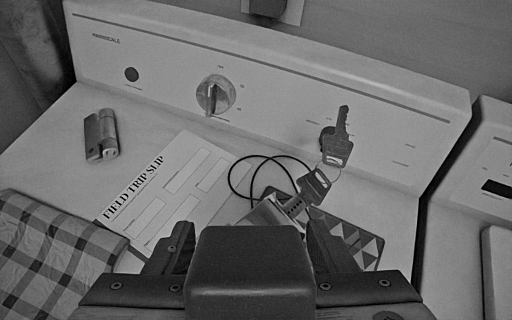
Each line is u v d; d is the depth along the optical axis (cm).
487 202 46.2
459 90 43.1
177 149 53.9
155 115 58.6
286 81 47.3
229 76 50.3
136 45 53.0
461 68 51.9
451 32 48.3
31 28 52.5
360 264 43.1
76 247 40.7
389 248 44.9
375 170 50.5
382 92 43.0
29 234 41.8
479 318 39.0
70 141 53.9
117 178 49.9
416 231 50.9
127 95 60.5
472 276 42.5
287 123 51.4
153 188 49.1
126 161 52.0
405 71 44.9
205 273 7.7
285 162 53.6
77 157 51.9
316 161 53.7
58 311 36.8
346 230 46.2
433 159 45.7
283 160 53.8
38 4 51.7
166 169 51.4
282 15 57.7
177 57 51.6
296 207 22.7
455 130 42.1
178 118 58.4
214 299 7.2
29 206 43.4
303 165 53.4
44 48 56.1
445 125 42.2
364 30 54.3
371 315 8.9
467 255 44.5
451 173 45.9
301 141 52.4
